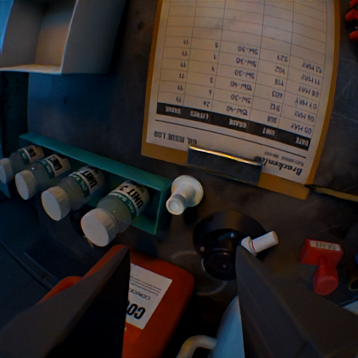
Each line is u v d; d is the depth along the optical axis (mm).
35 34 284
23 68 238
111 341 69
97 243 251
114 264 86
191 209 316
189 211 318
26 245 533
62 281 338
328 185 228
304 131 216
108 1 202
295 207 256
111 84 289
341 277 259
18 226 586
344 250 244
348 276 236
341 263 252
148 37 244
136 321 255
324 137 209
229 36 206
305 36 172
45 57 308
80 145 352
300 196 245
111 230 243
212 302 377
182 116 265
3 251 481
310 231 258
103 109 309
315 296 53
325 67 177
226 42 211
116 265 87
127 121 302
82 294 62
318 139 212
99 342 59
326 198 235
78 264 493
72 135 351
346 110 188
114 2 212
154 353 224
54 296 58
